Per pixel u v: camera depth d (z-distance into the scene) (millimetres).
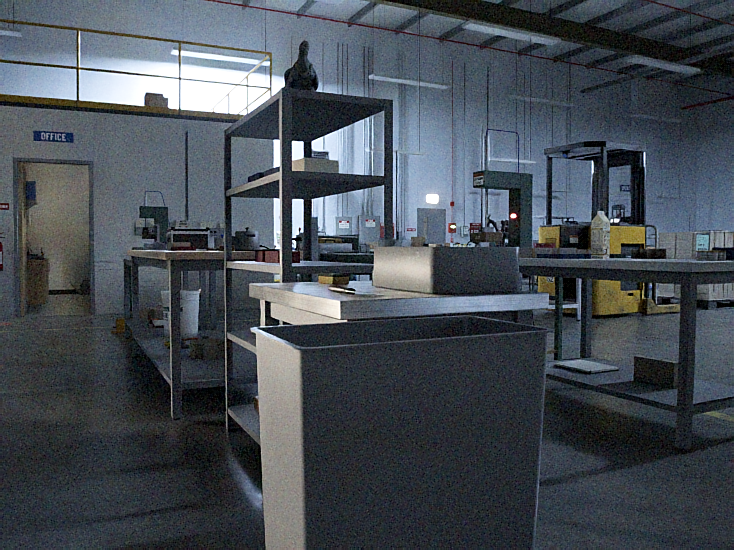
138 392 3923
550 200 8842
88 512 2115
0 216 7983
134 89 14845
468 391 1111
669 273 2820
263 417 1182
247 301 9476
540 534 1966
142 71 14907
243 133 2993
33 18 13818
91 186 8445
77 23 14227
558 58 20230
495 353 1132
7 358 5082
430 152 18513
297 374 994
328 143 17087
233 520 2072
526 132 20060
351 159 17406
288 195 2269
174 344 3266
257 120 2688
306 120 2692
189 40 15359
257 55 16127
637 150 8312
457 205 18999
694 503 2184
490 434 1139
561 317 4375
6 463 2584
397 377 1045
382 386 1034
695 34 17967
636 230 8334
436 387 1081
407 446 1063
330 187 2604
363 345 1003
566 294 8514
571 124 20890
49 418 3293
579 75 20977
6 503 2172
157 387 4070
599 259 3245
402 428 1056
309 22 16710
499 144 19606
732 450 2759
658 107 22739
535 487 1197
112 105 8564
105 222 8553
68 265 12264
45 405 3567
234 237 3711
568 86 20777
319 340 1278
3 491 2280
